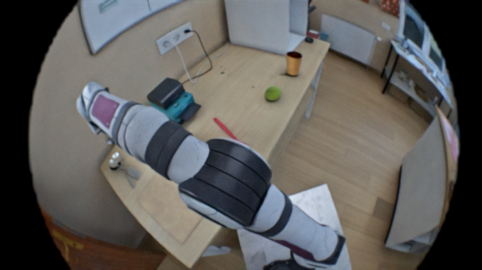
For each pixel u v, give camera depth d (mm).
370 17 1551
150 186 560
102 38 401
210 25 905
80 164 519
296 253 234
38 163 236
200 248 444
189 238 463
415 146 1049
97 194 649
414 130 1547
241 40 1015
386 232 995
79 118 463
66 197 435
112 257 548
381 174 1326
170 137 141
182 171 137
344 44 2180
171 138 141
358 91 1971
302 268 352
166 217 497
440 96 1240
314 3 1983
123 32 484
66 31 196
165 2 555
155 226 482
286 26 782
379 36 1695
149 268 912
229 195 128
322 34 1581
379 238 986
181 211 509
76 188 505
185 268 1048
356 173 1378
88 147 550
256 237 583
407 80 1757
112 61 514
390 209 1109
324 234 217
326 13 2017
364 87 2019
